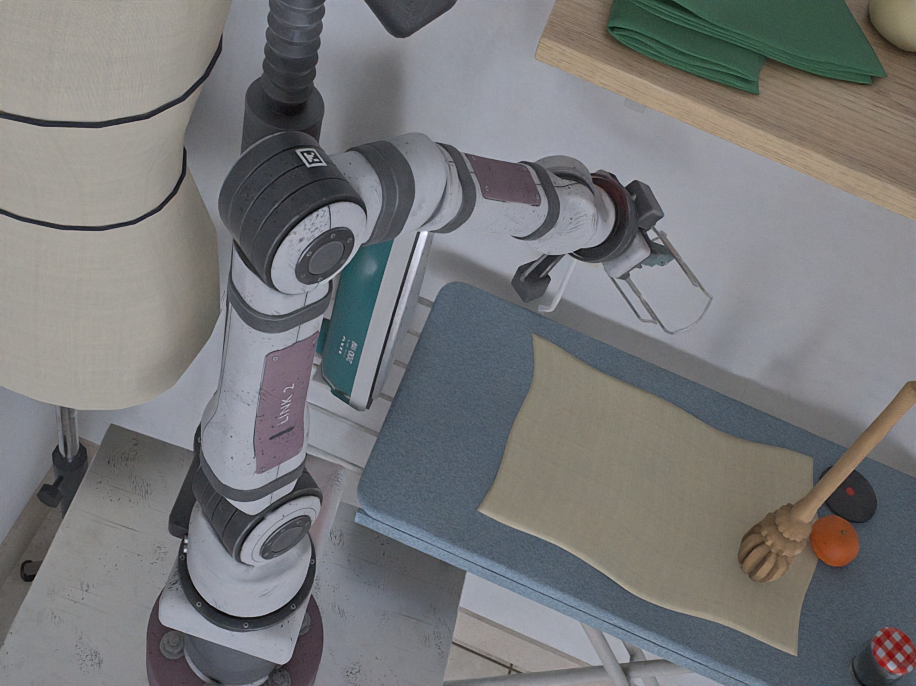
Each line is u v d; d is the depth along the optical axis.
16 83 0.787
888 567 1.234
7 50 0.775
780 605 1.173
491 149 1.250
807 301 1.251
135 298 1.008
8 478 1.756
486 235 1.340
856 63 0.869
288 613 0.934
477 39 1.159
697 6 0.842
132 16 0.773
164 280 1.018
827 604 1.187
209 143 1.384
